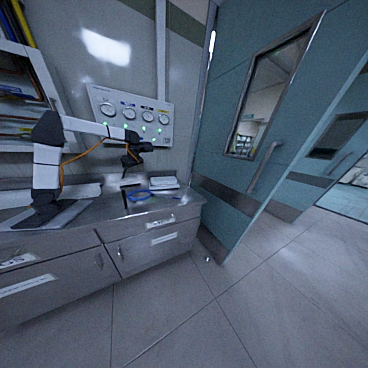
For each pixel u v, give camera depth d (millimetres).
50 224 388
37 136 315
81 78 514
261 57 483
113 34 488
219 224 880
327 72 329
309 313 732
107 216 468
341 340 636
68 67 483
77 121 366
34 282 458
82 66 498
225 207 790
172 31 558
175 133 838
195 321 661
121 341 576
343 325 693
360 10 272
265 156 456
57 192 410
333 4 302
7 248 350
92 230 450
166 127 735
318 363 561
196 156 990
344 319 719
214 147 780
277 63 929
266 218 1690
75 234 427
